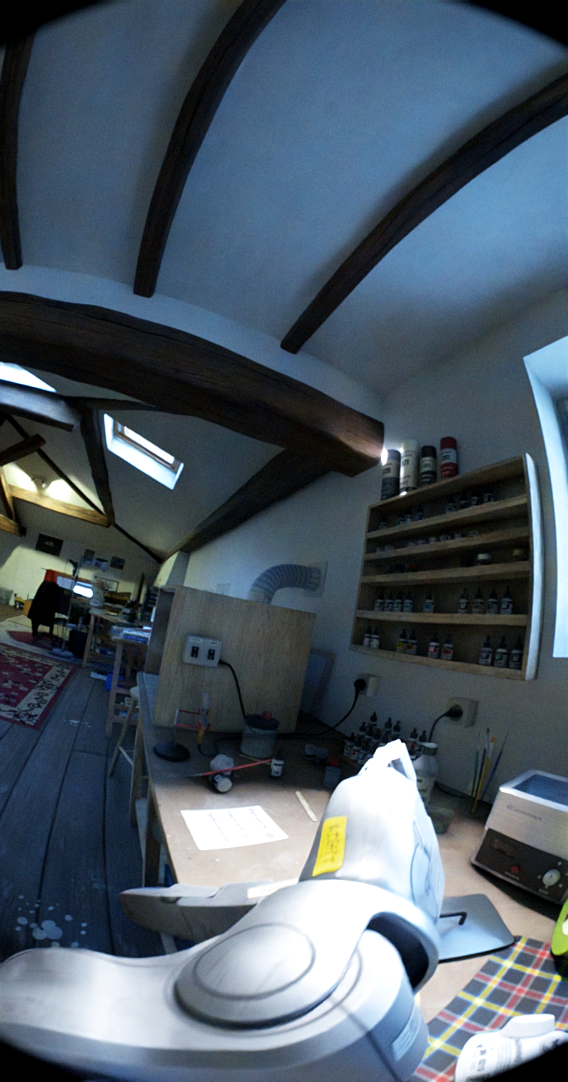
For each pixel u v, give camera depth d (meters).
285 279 0.812
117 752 1.439
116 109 0.200
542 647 0.516
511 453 0.692
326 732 0.915
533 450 0.631
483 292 0.667
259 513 2.375
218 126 0.311
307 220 0.592
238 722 0.852
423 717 0.733
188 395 0.982
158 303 0.890
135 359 0.829
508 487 0.683
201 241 0.683
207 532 3.237
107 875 0.662
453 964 0.097
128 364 0.839
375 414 1.248
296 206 0.551
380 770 0.132
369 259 0.659
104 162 0.361
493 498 0.687
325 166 0.419
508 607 0.580
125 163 0.382
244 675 0.883
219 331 0.981
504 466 0.646
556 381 0.690
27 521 5.971
